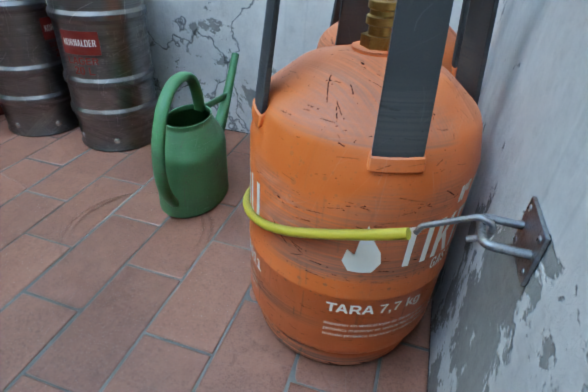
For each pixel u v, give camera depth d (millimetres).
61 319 674
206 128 867
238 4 1074
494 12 459
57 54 1125
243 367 620
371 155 405
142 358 624
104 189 992
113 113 1073
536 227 317
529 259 316
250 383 599
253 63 1151
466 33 513
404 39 351
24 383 579
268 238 535
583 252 246
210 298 729
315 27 1046
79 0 914
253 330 677
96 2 924
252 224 585
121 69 1028
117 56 1006
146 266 786
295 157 441
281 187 471
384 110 382
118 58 1010
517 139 439
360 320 539
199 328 675
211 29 1134
